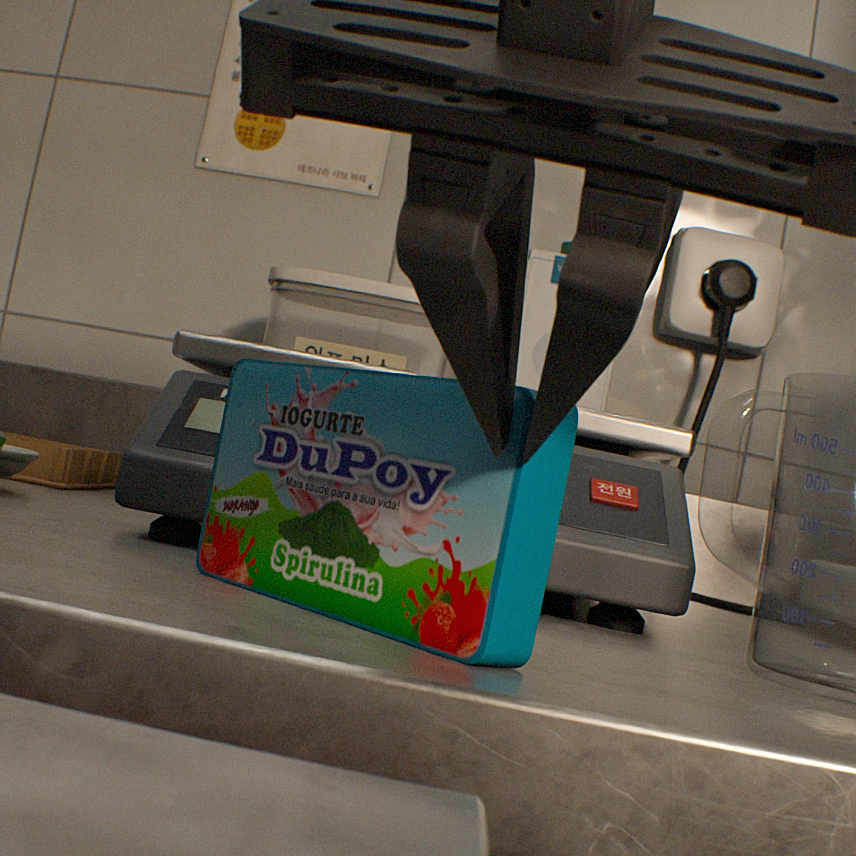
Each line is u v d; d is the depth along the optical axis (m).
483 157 0.292
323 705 0.323
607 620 0.581
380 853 0.202
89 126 1.026
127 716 0.326
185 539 0.588
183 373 0.630
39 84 1.025
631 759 0.321
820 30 0.989
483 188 0.296
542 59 0.275
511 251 0.336
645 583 0.556
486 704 0.321
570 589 0.557
